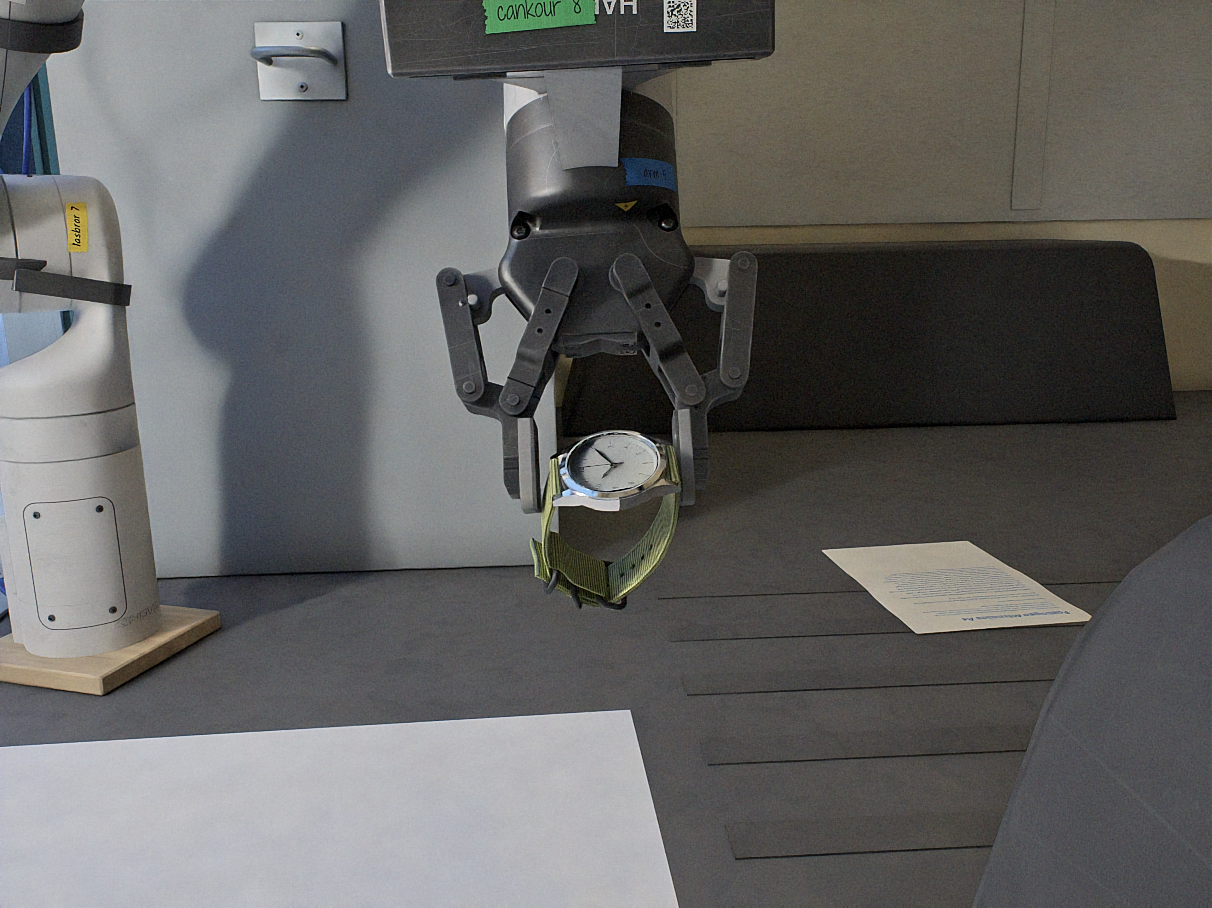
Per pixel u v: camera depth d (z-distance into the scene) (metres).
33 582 0.709
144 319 0.871
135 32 0.822
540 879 0.490
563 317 0.426
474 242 0.873
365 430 0.903
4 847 0.523
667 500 0.426
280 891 0.484
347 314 0.880
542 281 0.431
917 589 0.861
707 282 0.436
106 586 0.720
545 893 0.479
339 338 0.884
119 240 0.699
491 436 0.911
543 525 0.416
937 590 0.859
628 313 0.428
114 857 0.513
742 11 0.321
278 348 0.883
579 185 0.411
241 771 0.592
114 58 0.825
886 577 0.891
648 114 0.426
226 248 0.863
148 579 0.752
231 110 0.839
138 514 0.738
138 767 0.598
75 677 0.693
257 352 0.883
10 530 0.711
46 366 0.685
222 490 0.908
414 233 0.869
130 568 0.733
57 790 0.575
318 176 0.854
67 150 0.838
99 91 0.830
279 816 0.546
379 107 0.845
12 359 6.684
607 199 0.415
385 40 0.323
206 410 0.891
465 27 0.321
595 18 0.321
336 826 0.536
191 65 0.830
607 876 0.491
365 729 0.639
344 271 0.872
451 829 0.532
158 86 0.832
